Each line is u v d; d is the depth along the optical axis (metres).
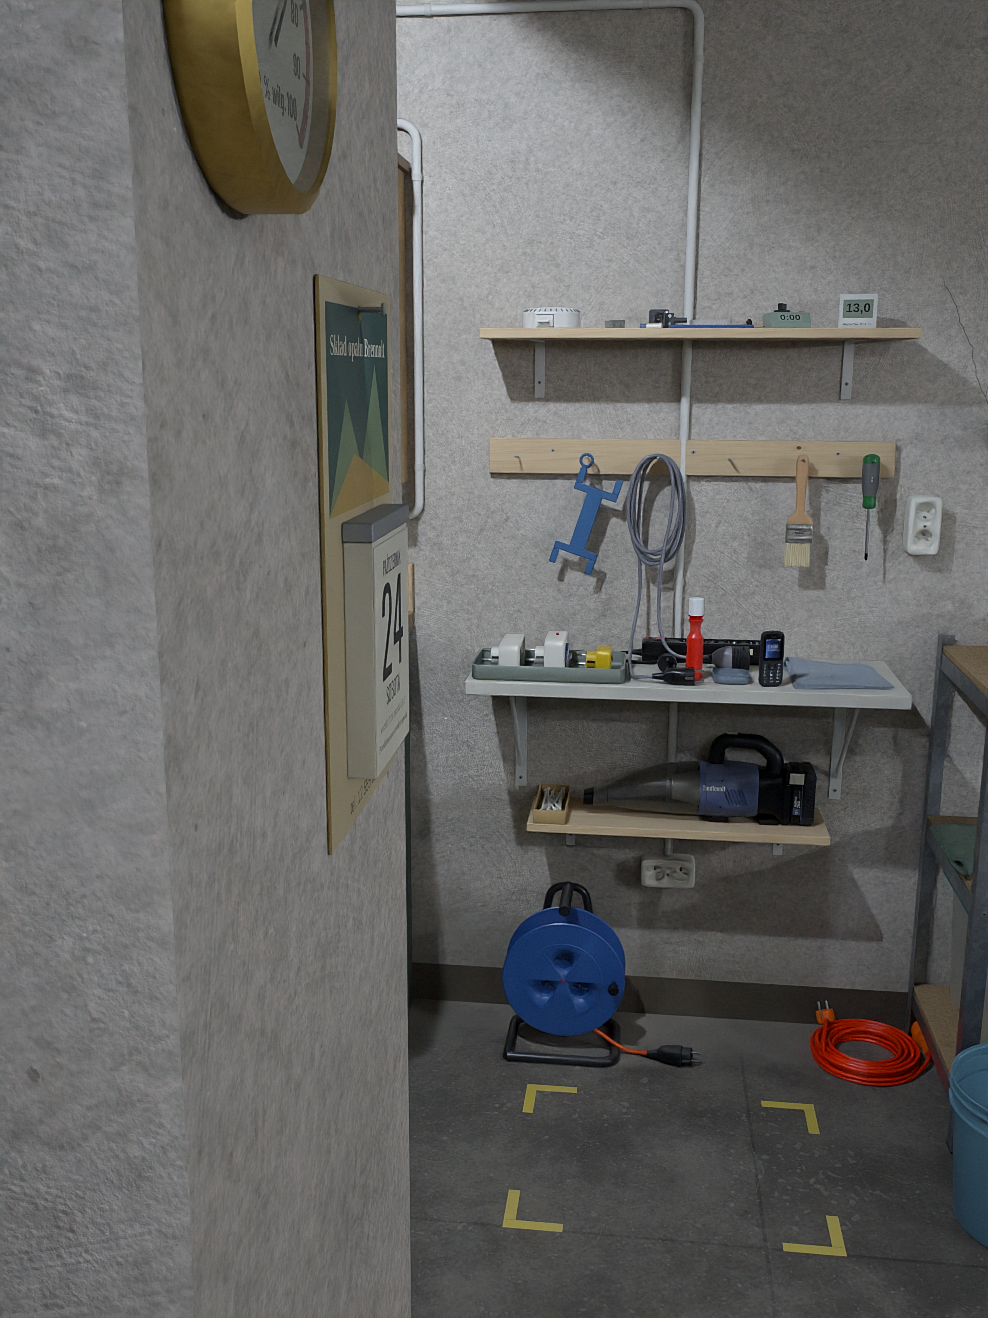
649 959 2.796
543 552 2.625
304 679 0.542
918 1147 2.340
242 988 0.469
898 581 2.547
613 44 2.394
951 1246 2.075
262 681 0.482
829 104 2.370
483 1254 2.053
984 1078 2.214
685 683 2.367
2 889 0.402
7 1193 0.427
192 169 0.393
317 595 0.559
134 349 0.358
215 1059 0.441
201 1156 0.430
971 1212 2.086
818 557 2.557
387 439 0.685
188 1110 0.416
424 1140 2.356
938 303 2.423
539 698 2.695
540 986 2.647
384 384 0.672
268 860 0.497
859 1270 2.019
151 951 0.400
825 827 2.553
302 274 0.519
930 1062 2.629
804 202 2.413
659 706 2.666
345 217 0.588
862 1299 1.956
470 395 2.572
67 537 0.373
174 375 0.383
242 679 0.458
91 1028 0.409
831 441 2.488
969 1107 2.045
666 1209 2.165
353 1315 0.681
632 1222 2.131
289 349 0.504
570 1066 2.609
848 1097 2.501
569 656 2.424
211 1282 0.445
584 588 2.631
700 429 2.530
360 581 0.595
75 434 0.366
